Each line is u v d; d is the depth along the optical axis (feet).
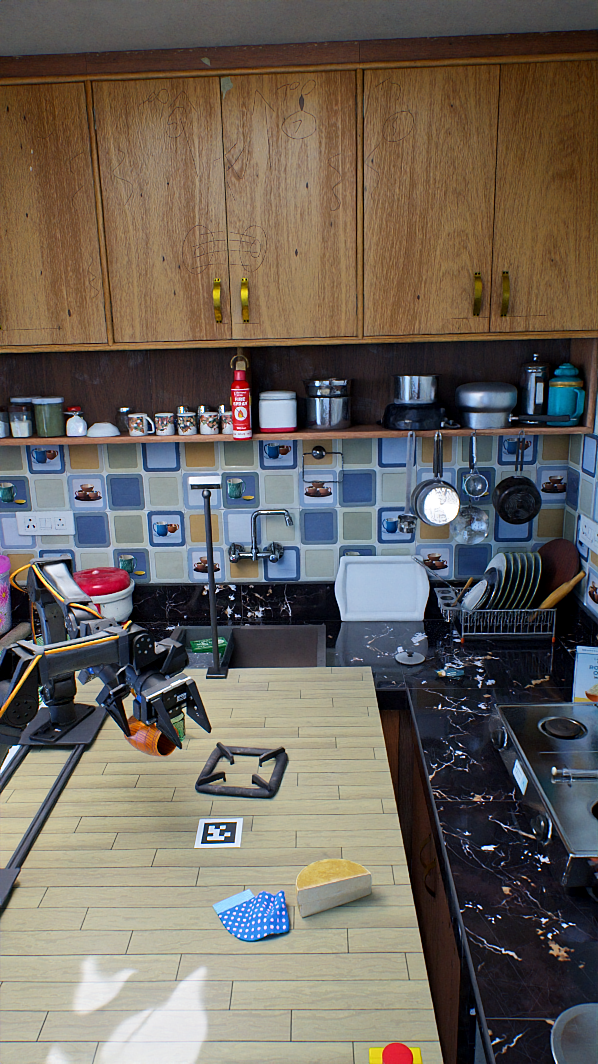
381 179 7.326
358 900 4.347
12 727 4.238
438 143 7.221
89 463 9.558
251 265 7.588
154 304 7.728
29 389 9.336
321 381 8.554
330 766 5.712
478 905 4.836
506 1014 4.058
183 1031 3.551
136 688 4.764
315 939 4.073
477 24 6.729
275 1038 3.503
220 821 5.093
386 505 9.544
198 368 9.183
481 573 9.738
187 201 7.451
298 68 7.070
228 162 7.341
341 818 5.091
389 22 6.636
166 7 6.219
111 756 5.931
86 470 9.581
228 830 4.997
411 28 6.778
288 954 3.979
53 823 5.120
